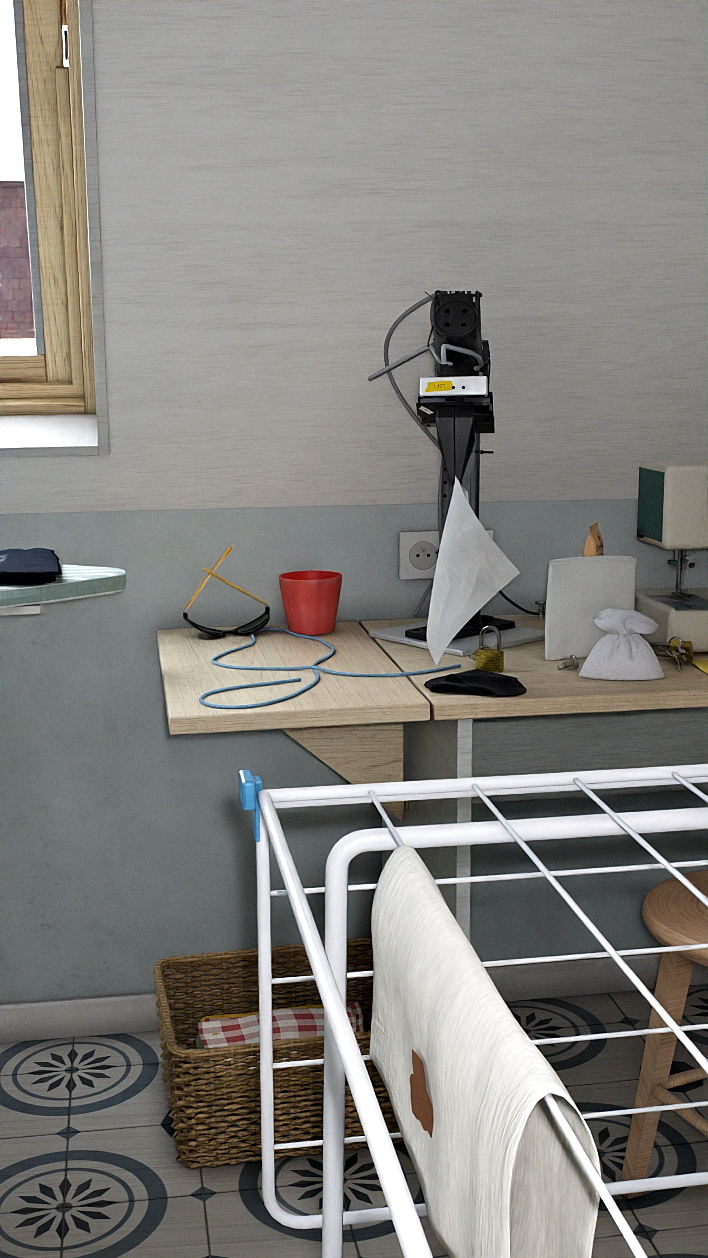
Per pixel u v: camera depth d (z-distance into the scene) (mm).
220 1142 2096
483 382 1849
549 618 2104
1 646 2366
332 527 2422
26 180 2153
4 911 2455
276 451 2335
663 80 2064
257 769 2483
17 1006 2483
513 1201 715
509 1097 612
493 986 692
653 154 2129
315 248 2136
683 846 2653
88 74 1930
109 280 2116
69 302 2261
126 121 1981
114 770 2440
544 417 2376
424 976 755
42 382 2352
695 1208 1991
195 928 2521
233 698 1905
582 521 2496
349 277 2173
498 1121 619
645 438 2432
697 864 1081
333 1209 1039
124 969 2513
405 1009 796
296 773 2496
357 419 2323
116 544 2365
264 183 2065
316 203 2095
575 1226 629
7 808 2421
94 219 2053
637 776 1039
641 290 2263
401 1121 822
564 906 2635
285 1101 2107
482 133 2070
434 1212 733
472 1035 674
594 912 2649
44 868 2453
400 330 2240
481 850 2585
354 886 1038
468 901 1963
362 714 1855
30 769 2415
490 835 961
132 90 1957
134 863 2478
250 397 2269
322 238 2129
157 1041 2494
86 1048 2469
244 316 2184
